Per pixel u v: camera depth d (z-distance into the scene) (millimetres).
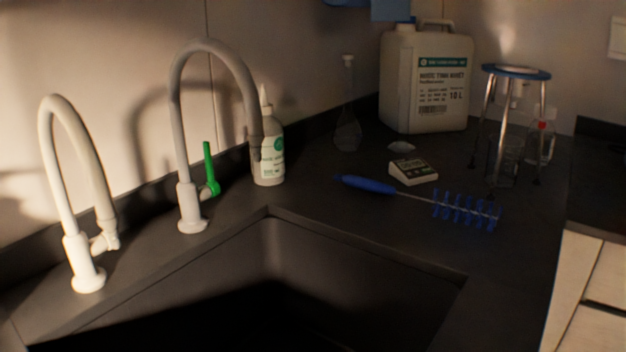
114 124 584
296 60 918
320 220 649
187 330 600
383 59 1079
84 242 464
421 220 638
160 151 672
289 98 932
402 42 957
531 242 560
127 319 499
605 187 722
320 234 651
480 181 769
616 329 624
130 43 569
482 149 940
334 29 1012
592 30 940
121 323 491
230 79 766
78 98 522
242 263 682
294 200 716
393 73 1028
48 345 399
